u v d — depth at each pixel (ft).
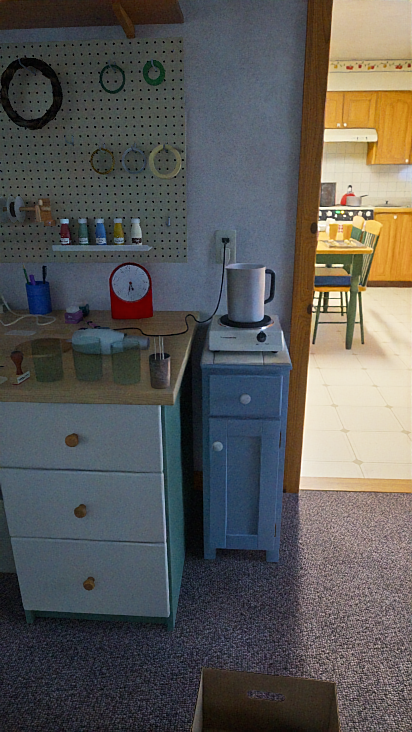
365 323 14.549
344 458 7.460
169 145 5.010
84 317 5.560
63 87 5.047
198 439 6.491
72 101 5.089
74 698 3.990
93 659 4.324
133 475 3.933
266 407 4.688
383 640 4.479
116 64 4.942
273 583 5.141
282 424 4.810
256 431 4.787
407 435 8.116
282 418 4.787
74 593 4.421
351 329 12.064
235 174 5.309
